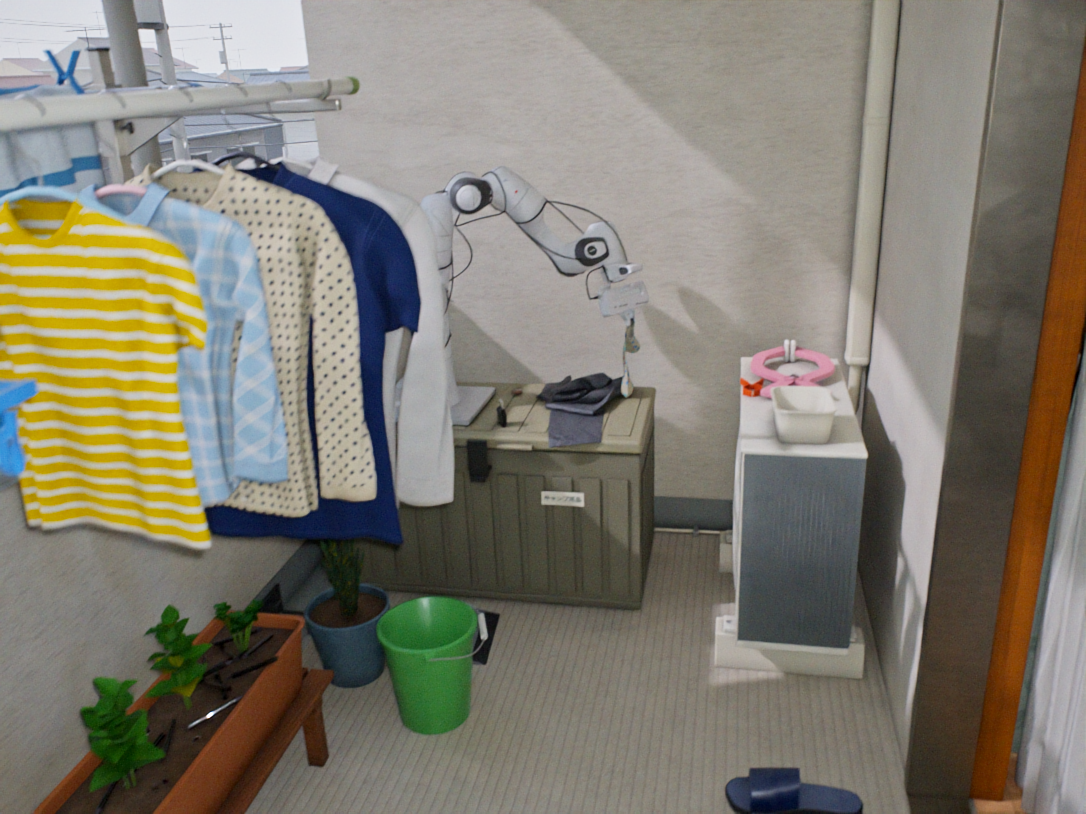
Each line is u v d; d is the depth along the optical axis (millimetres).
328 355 1474
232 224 1259
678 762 2177
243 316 1313
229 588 2567
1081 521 1670
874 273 2729
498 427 2704
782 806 1993
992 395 1706
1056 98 1516
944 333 1853
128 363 1178
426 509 2778
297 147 45435
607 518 2670
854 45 2603
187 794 1683
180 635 1814
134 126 1944
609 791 2101
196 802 1720
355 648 2424
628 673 2499
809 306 2884
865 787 2079
